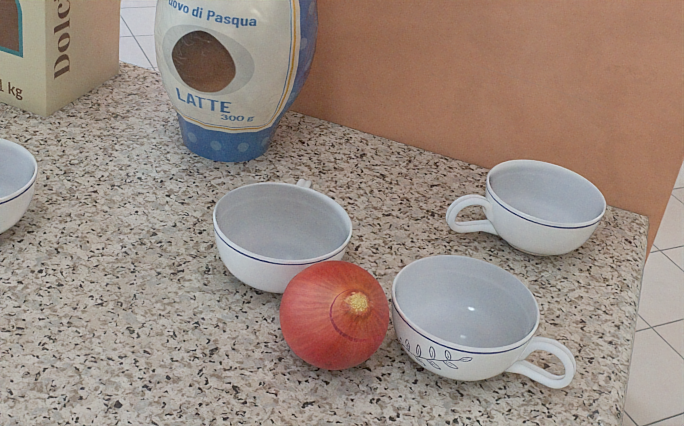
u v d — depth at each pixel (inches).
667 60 31.52
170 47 29.98
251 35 29.18
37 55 32.37
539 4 32.14
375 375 24.57
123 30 148.98
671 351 98.76
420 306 26.46
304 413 23.02
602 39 31.96
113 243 27.75
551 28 32.39
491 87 34.14
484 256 30.06
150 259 27.37
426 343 23.54
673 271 112.24
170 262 27.39
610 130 33.36
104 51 35.82
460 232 30.24
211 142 32.14
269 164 33.00
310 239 28.56
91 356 23.57
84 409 22.00
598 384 25.51
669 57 31.45
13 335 23.75
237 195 27.82
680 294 108.24
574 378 25.59
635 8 31.09
